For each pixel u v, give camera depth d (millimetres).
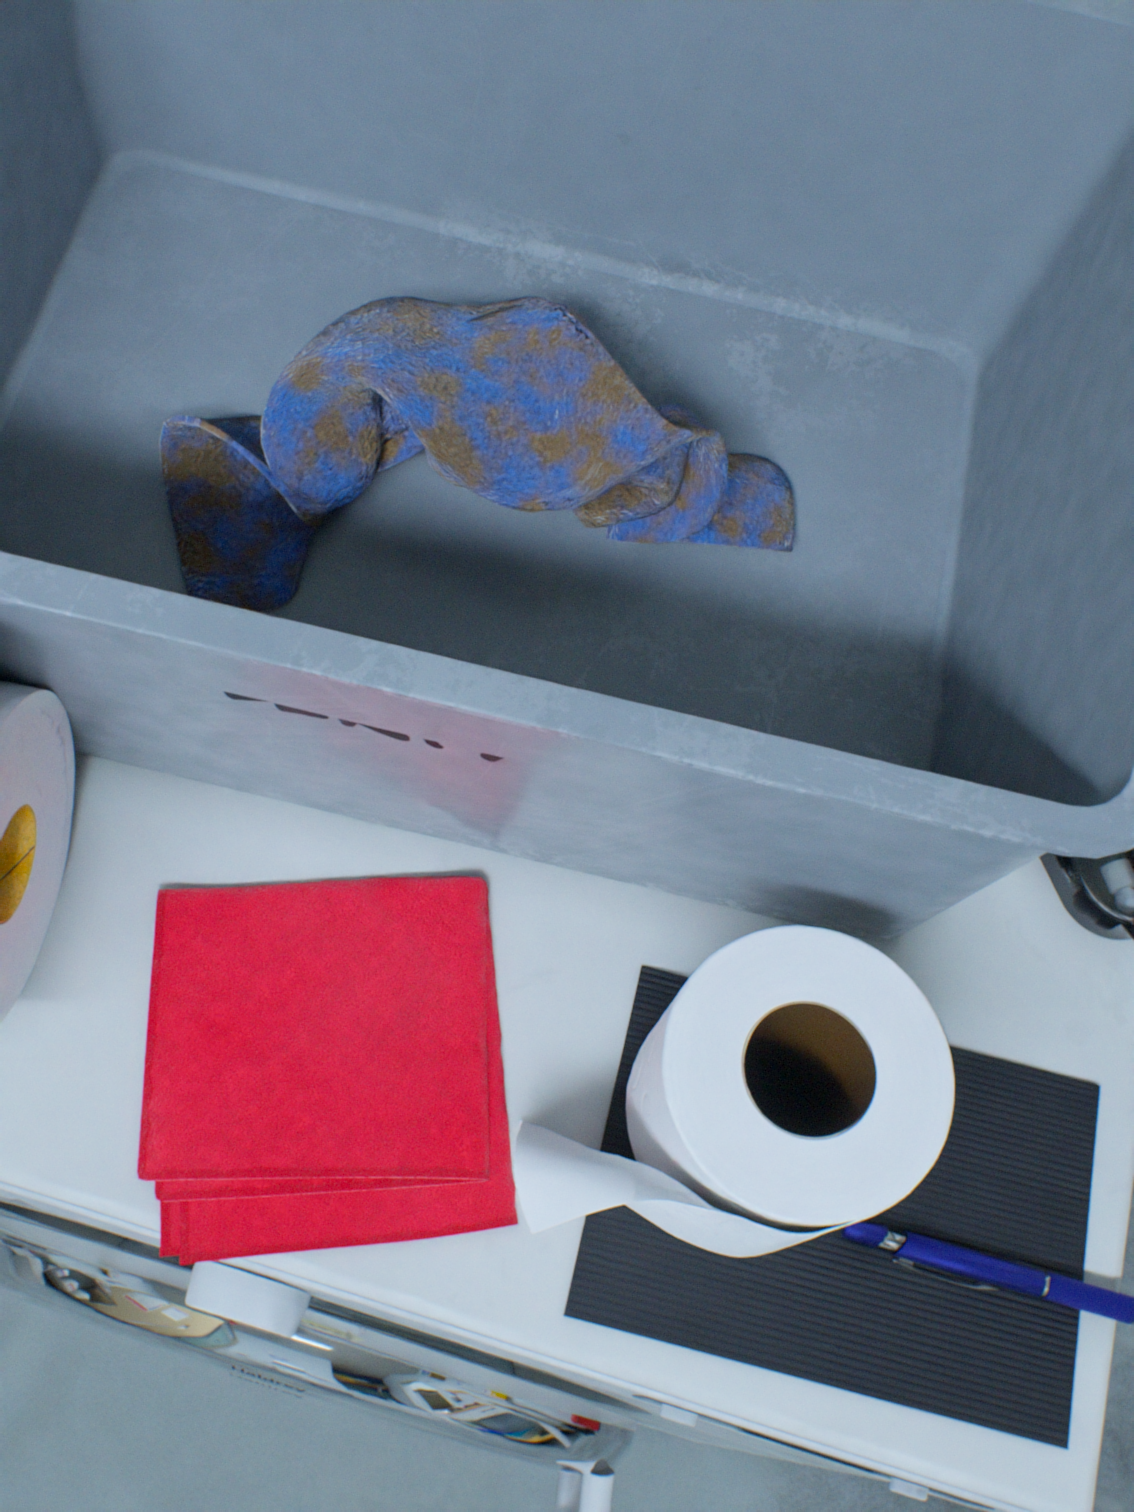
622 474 658
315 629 470
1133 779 476
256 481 706
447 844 657
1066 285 674
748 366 769
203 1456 1410
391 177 766
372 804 626
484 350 681
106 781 654
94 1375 1428
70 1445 1403
